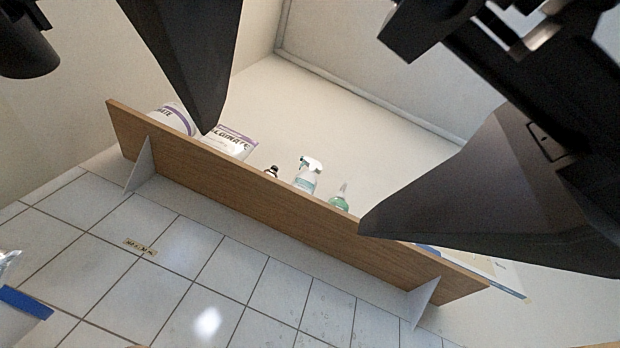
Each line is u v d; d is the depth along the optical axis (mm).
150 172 741
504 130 82
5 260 117
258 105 1243
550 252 58
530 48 53
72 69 576
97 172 707
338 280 744
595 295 1156
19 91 501
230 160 635
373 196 1074
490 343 781
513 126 79
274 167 804
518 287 1004
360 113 1607
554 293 1060
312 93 1557
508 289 976
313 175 836
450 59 1528
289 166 1014
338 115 1478
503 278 1009
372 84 1763
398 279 765
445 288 723
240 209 767
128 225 626
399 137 1569
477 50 55
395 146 1465
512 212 62
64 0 504
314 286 689
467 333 776
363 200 1033
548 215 55
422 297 720
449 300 759
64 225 576
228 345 532
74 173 667
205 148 633
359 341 632
